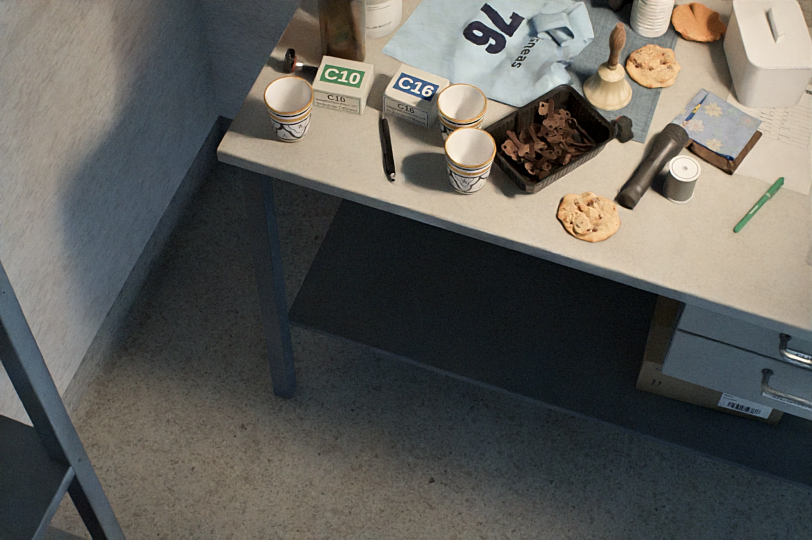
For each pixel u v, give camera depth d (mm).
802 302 1970
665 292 1998
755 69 2097
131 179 2767
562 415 2847
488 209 2059
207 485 2752
